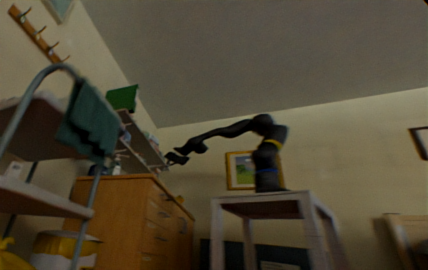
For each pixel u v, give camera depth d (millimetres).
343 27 1544
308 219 903
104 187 1292
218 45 1758
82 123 601
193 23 1628
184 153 1690
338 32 1576
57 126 693
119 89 1758
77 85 648
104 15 1662
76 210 649
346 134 1971
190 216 1974
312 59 1775
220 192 2204
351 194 1756
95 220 1208
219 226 1131
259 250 1689
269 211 1299
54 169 1290
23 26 1130
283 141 1298
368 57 1715
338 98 2102
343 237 1658
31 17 1201
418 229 1457
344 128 2000
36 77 582
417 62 1707
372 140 1871
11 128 513
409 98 1908
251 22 1576
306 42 1660
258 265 1649
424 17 1419
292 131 2181
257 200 1060
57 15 1323
